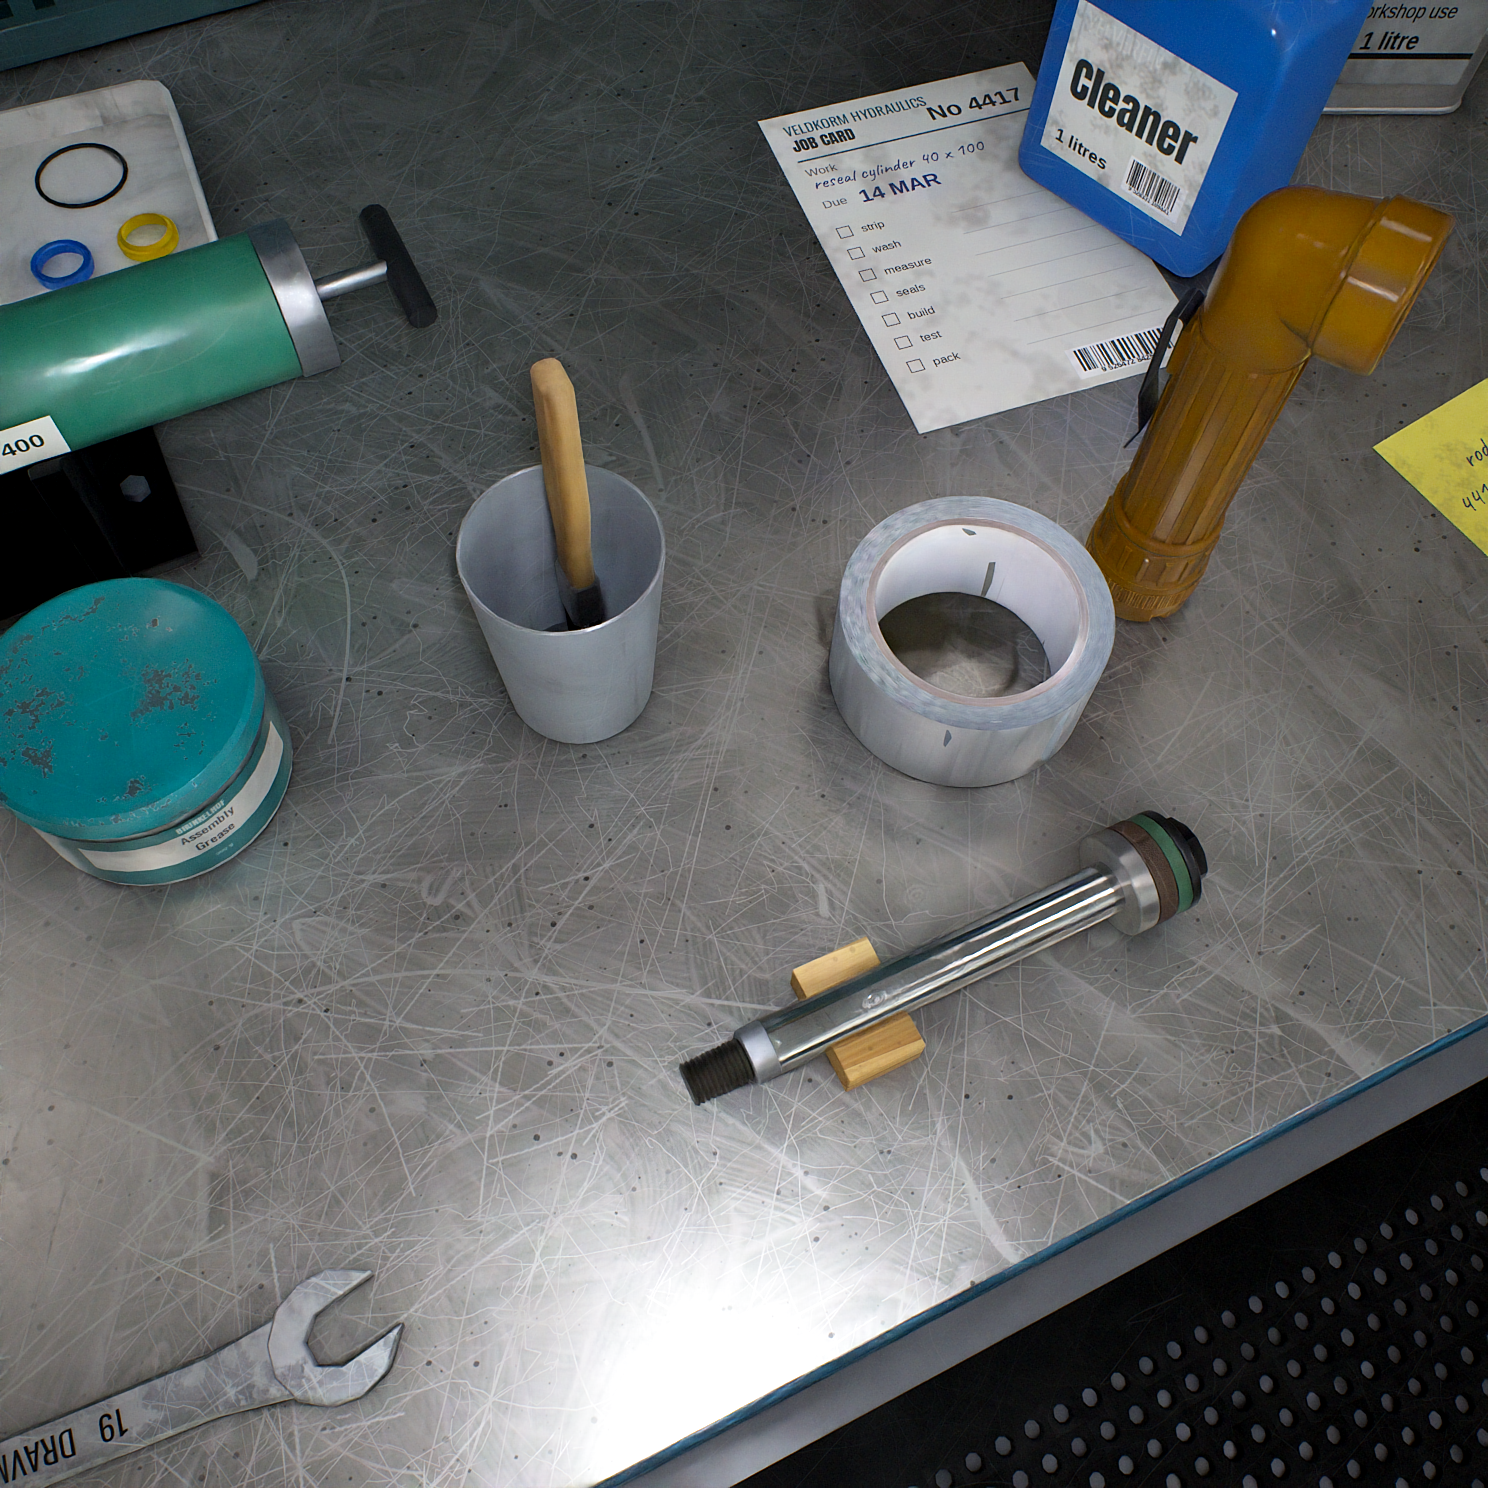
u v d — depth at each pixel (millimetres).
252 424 632
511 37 752
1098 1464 1253
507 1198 486
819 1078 507
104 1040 507
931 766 549
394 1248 478
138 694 501
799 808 555
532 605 568
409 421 635
